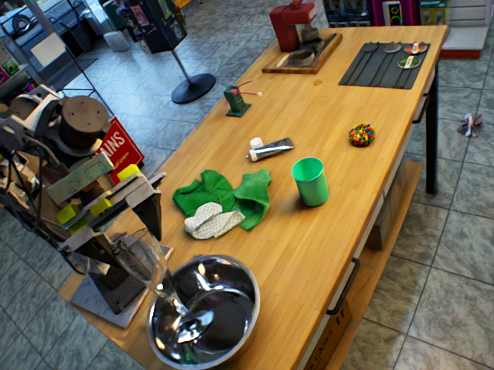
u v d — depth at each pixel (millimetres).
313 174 876
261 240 855
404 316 1422
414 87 1019
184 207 997
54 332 2045
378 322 1447
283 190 937
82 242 519
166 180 1149
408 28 1247
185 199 1006
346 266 750
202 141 1221
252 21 4147
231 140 1165
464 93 2134
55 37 2107
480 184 1683
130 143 2710
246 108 1246
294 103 1178
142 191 517
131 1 2764
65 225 521
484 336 1254
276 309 723
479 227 1543
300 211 870
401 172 1494
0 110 488
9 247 2838
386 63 1143
